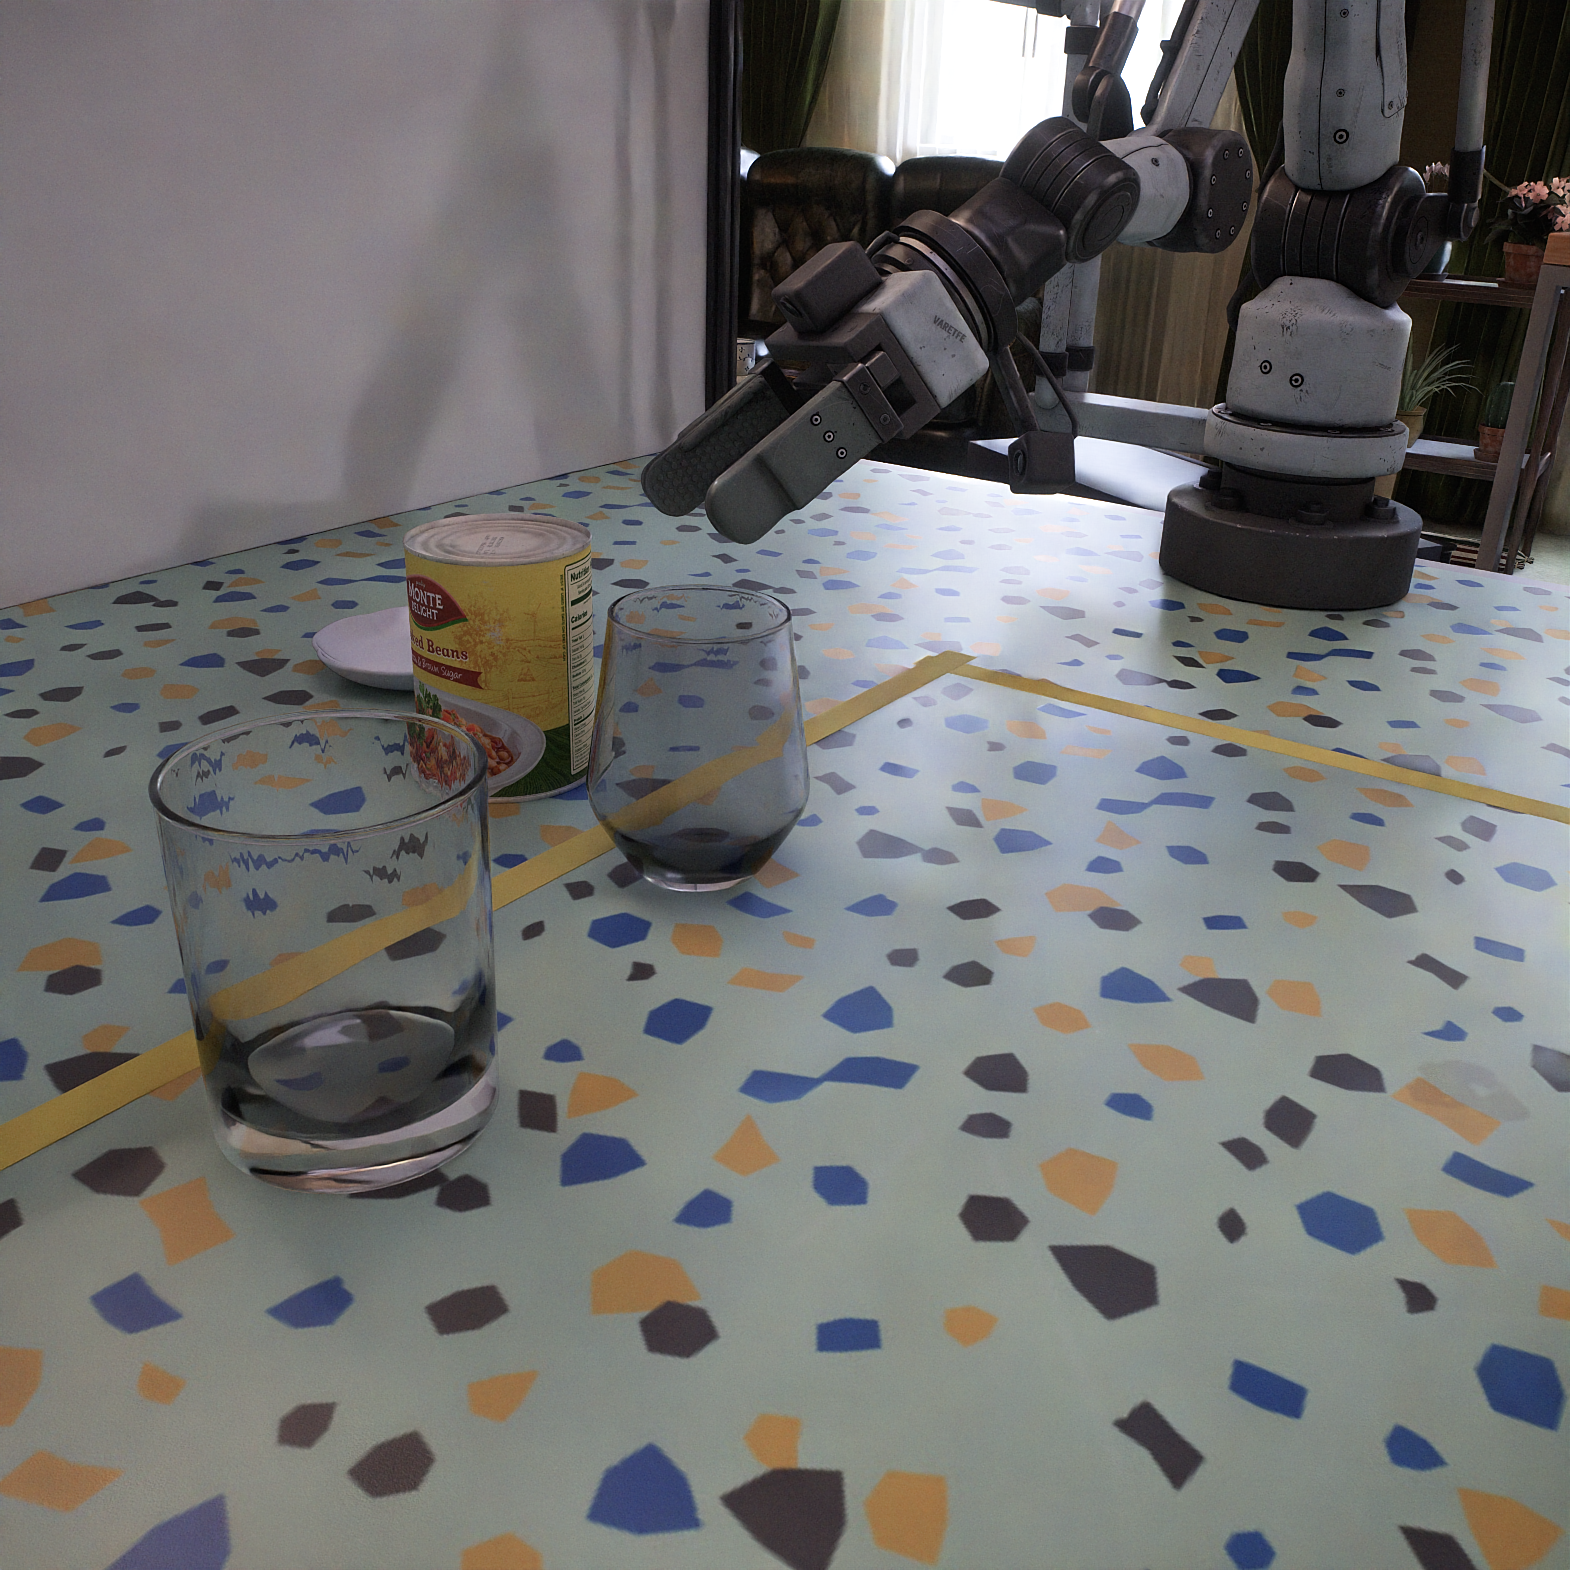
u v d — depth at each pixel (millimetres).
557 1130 415
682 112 1159
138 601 836
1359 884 568
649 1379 334
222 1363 333
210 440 895
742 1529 299
